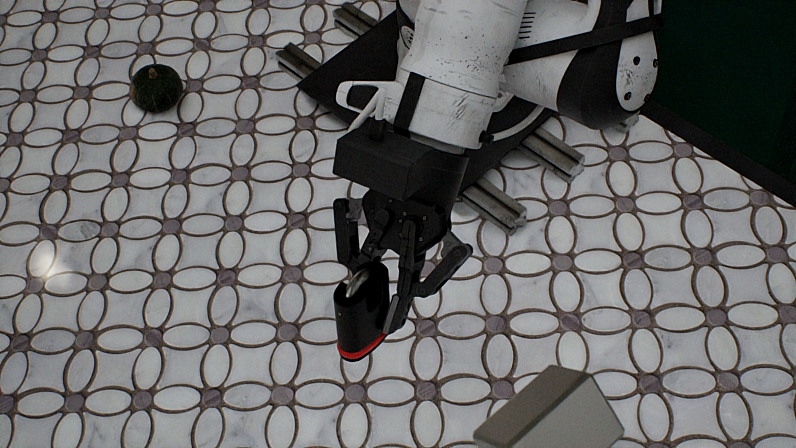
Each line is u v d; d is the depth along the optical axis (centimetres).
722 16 190.9
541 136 136.0
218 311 129.1
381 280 92.6
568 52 89.6
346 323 92.5
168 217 138.4
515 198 134.4
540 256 128.9
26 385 125.8
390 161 82.7
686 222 129.6
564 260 128.2
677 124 139.0
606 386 118.0
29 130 150.2
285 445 117.9
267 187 139.6
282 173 140.8
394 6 157.3
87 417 122.5
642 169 135.0
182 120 148.3
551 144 135.4
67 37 160.8
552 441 36.6
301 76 148.0
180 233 136.7
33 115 151.9
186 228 137.1
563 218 131.8
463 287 127.5
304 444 117.7
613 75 88.1
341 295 92.0
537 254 129.1
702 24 196.0
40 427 122.4
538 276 127.3
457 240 93.3
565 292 125.6
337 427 118.5
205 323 128.3
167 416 121.5
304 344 125.2
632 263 127.0
